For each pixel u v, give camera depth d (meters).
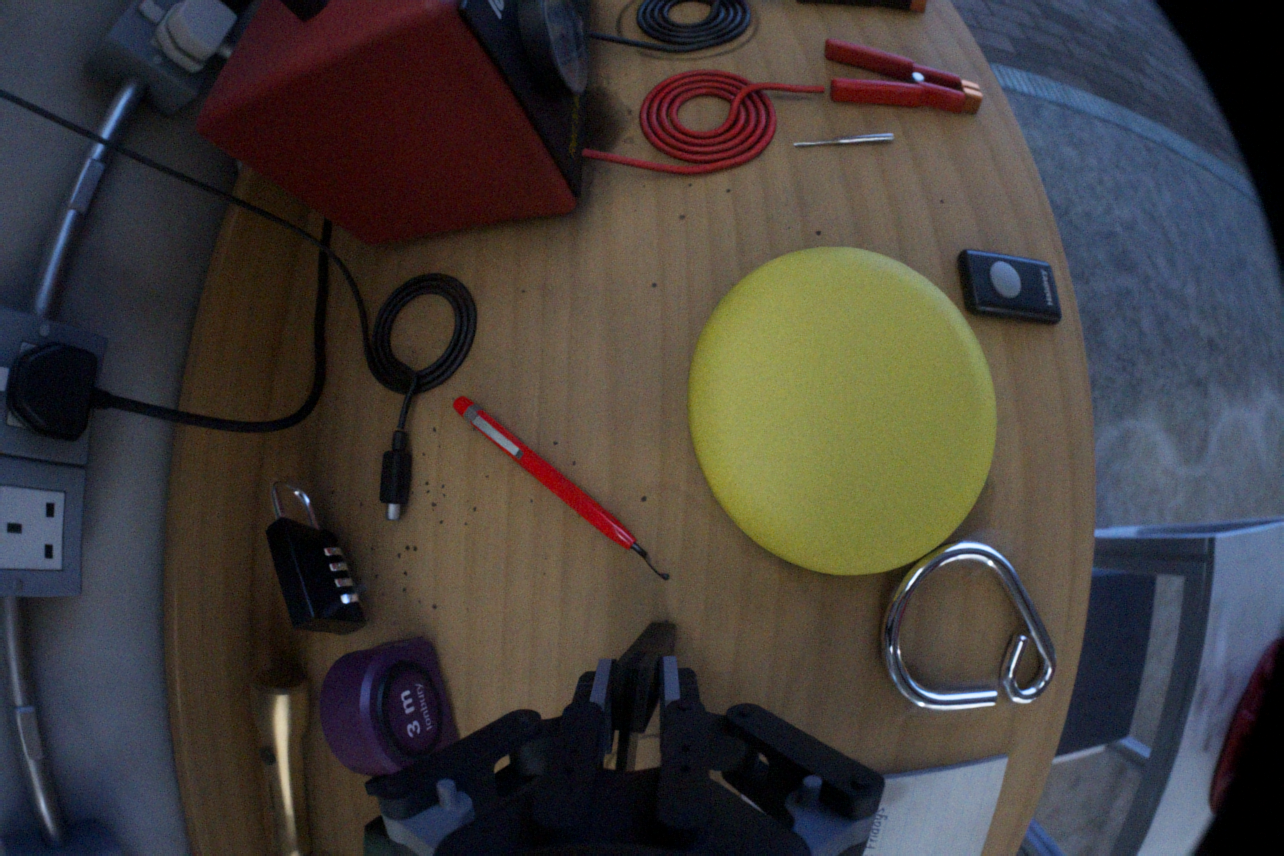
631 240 0.267
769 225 0.240
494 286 0.295
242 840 0.295
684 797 0.094
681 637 0.234
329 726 0.217
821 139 0.232
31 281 0.191
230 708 0.310
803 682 0.209
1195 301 0.484
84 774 0.208
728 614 0.227
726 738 0.133
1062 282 0.170
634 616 0.243
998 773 0.153
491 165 0.228
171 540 0.283
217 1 0.201
